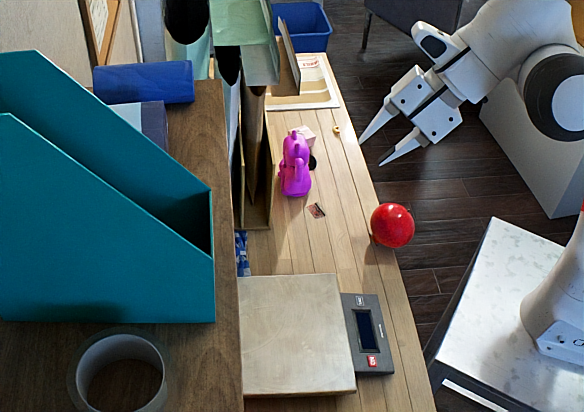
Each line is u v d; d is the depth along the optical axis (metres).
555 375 0.820
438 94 0.636
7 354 0.541
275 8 3.140
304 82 1.548
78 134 0.500
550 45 0.553
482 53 0.584
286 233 1.153
